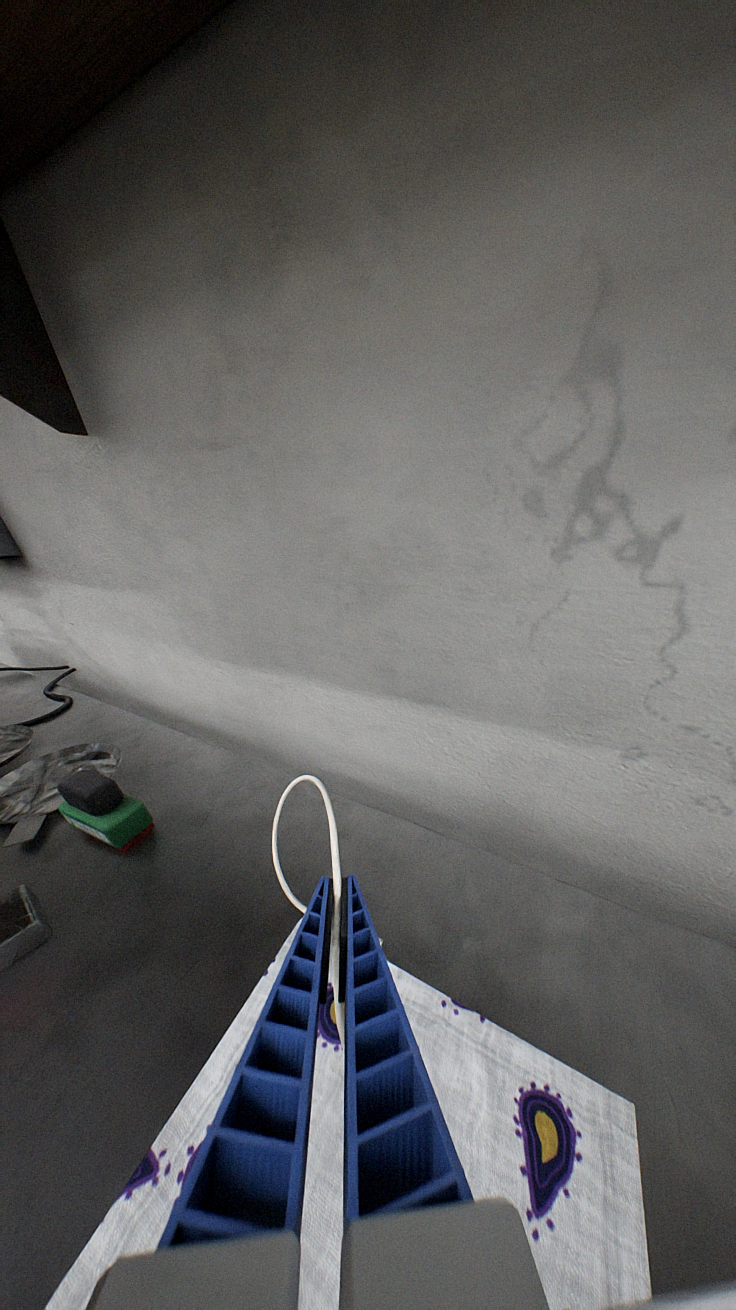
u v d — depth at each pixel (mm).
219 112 134
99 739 348
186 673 356
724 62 87
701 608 143
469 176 115
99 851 236
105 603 360
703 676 154
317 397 169
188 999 165
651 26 89
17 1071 145
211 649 315
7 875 222
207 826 252
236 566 250
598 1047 148
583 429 132
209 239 157
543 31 96
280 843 239
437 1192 54
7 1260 109
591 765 201
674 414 120
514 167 110
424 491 169
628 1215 113
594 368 123
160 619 329
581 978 169
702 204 98
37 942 184
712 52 88
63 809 236
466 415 146
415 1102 70
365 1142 59
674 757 178
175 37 123
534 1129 129
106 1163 124
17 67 131
